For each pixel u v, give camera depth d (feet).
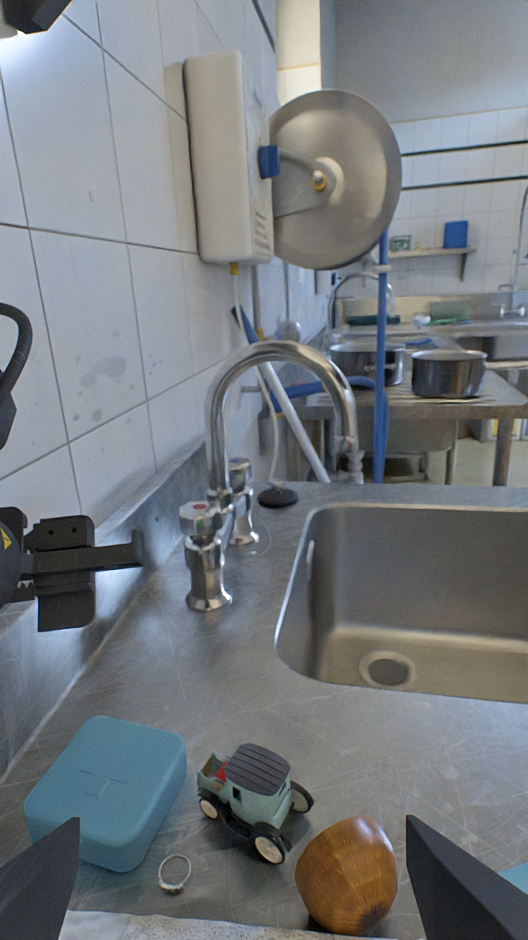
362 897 0.831
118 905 0.964
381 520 2.646
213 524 1.740
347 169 3.470
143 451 2.289
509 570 2.587
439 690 2.433
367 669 2.600
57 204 1.631
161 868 1.021
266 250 3.254
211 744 1.293
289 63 9.393
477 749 1.236
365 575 2.764
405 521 2.620
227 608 1.840
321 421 7.892
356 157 3.436
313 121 3.417
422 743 1.261
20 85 1.450
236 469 2.173
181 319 2.717
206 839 1.070
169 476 2.246
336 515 2.677
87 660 1.606
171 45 2.516
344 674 2.567
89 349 1.832
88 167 1.804
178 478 2.352
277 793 1.004
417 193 13.470
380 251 3.888
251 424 4.389
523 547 2.535
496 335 12.114
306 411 4.600
